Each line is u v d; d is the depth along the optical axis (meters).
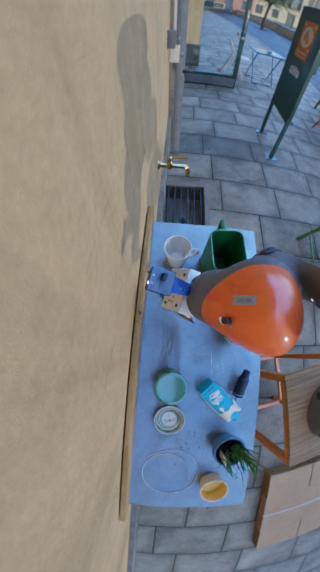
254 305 0.233
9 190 0.089
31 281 0.120
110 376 0.345
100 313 0.276
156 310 0.699
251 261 0.286
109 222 0.283
